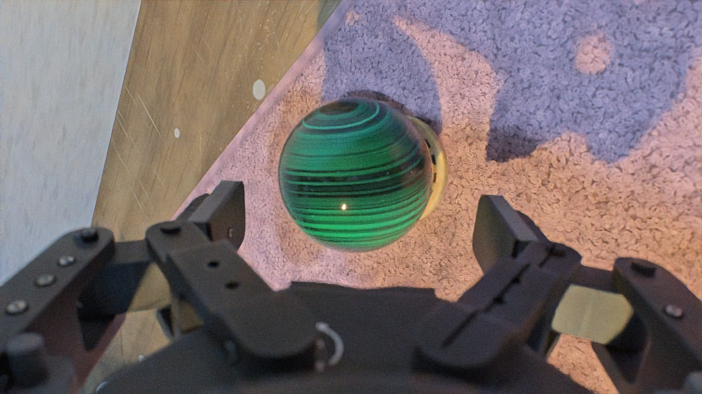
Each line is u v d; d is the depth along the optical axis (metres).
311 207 0.171
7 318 0.080
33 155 0.414
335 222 0.170
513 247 0.122
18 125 0.387
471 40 0.191
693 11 0.144
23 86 0.369
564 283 0.100
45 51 0.362
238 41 0.292
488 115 0.191
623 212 0.164
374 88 0.225
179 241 0.109
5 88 0.361
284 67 0.269
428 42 0.204
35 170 0.425
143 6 0.360
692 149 0.148
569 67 0.169
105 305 0.111
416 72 0.209
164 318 0.113
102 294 0.110
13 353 0.073
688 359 0.081
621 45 0.158
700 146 0.147
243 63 0.292
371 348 0.079
